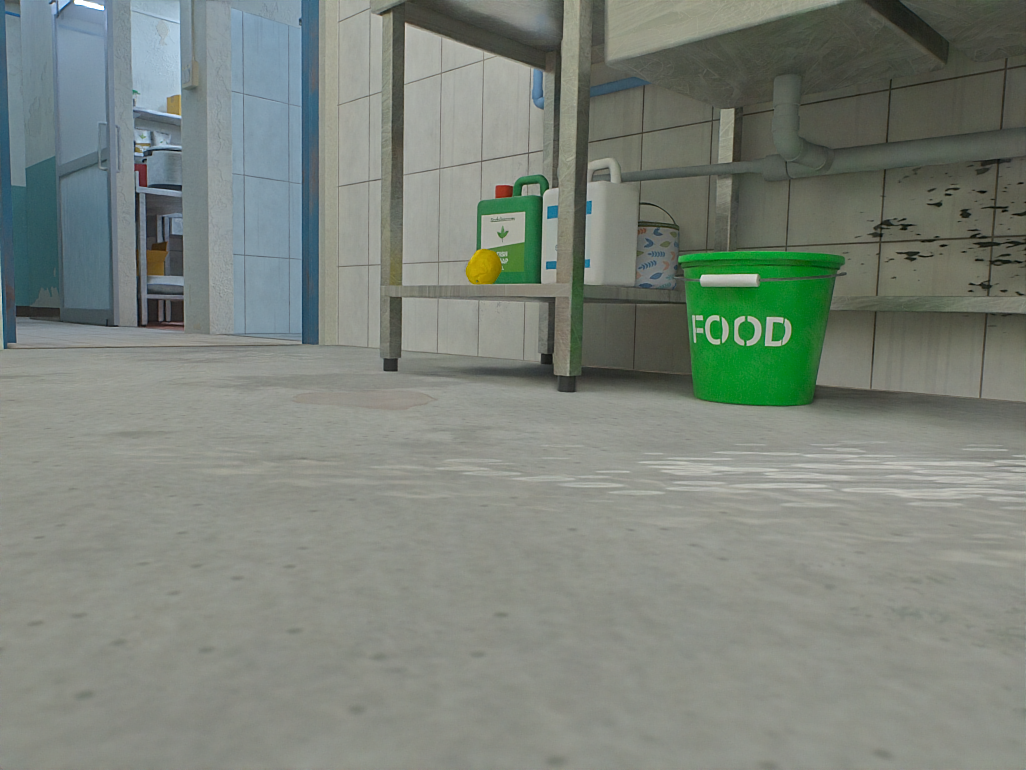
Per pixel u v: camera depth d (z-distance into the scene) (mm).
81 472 650
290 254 4170
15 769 236
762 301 1232
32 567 415
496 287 1513
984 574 441
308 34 2886
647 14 1287
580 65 1352
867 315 1606
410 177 2648
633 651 329
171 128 6596
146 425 910
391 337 1775
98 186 4739
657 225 1704
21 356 1995
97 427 887
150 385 1359
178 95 6362
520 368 1987
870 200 1591
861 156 1460
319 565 430
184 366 1795
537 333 2265
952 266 1490
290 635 337
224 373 1635
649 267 1709
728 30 1189
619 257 1608
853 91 1604
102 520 508
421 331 2645
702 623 361
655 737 262
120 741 252
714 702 287
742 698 291
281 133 4078
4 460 692
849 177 1618
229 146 3806
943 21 1130
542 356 2164
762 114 1746
